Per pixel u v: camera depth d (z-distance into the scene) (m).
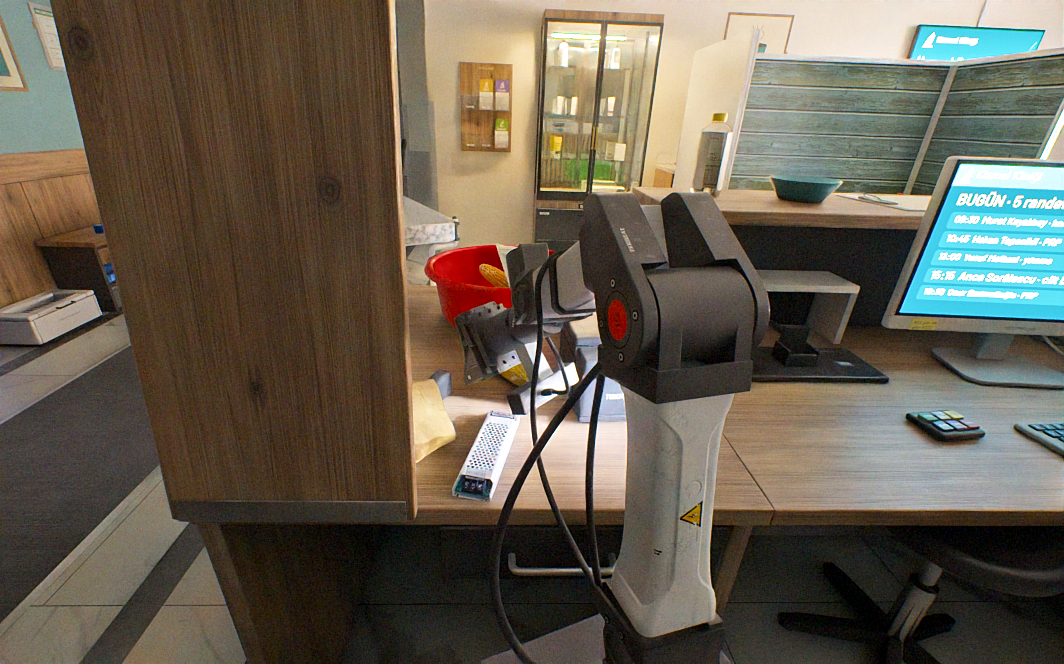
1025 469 0.729
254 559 0.722
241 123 0.448
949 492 0.676
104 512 1.524
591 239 0.327
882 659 1.138
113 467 1.715
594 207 0.318
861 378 0.954
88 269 2.874
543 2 3.374
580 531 0.636
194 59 0.430
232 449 0.553
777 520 0.642
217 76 0.435
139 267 0.486
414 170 5.764
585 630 0.495
